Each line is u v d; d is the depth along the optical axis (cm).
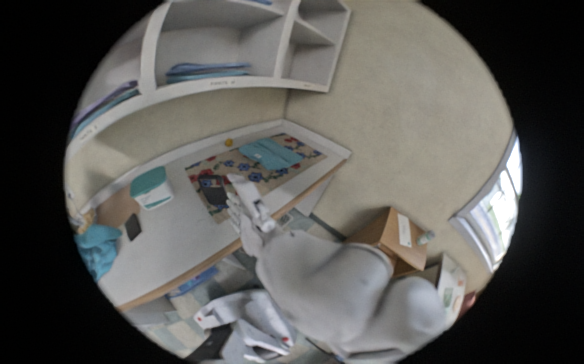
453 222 42.5
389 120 56.4
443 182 45.7
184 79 23.5
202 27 20.1
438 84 26.9
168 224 32.4
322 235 131.5
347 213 107.8
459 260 34.8
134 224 24.5
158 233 28.5
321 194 116.9
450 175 41.2
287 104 95.4
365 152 75.2
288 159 66.9
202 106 52.8
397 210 74.5
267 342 22.5
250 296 53.2
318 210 132.0
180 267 23.9
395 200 73.3
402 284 5.6
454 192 40.9
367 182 83.2
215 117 62.8
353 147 79.1
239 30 32.3
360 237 86.9
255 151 67.3
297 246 11.7
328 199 115.6
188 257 27.3
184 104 44.7
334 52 48.6
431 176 50.8
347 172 90.7
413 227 62.3
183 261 25.7
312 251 11.1
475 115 17.1
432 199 53.7
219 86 29.1
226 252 32.6
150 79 12.9
